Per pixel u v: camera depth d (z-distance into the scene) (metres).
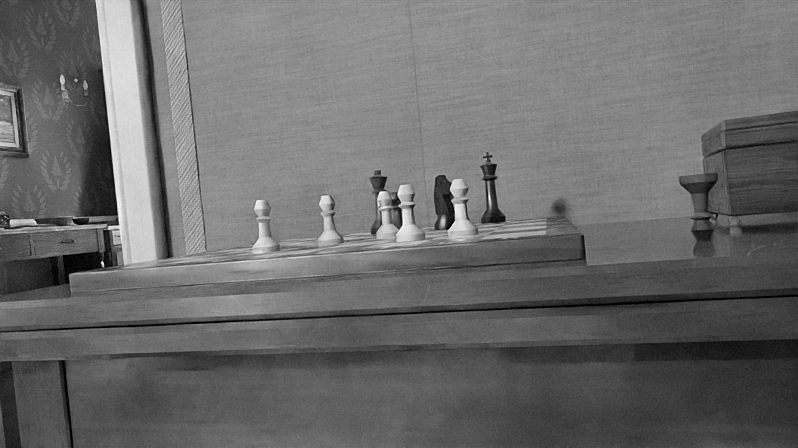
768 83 0.669
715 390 0.306
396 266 0.351
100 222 4.238
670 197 0.702
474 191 0.764
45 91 4.255
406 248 0.349
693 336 0.278
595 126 0.720
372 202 0.801
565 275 0.292
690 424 0.310
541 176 0.740
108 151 4.819
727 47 0.678
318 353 0.365
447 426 0.345
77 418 0.417
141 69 0.868
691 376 0.309
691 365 0.309
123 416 0.407
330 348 0.328
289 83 0.825
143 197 0.872
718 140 0.472
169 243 0.891
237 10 0.841
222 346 0.345
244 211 0.854
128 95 0.871
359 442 0.361
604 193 0.721
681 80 0.692
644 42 0.701
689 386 0.309
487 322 0.303
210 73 0.857
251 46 0.838
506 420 0.336
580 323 0.291
